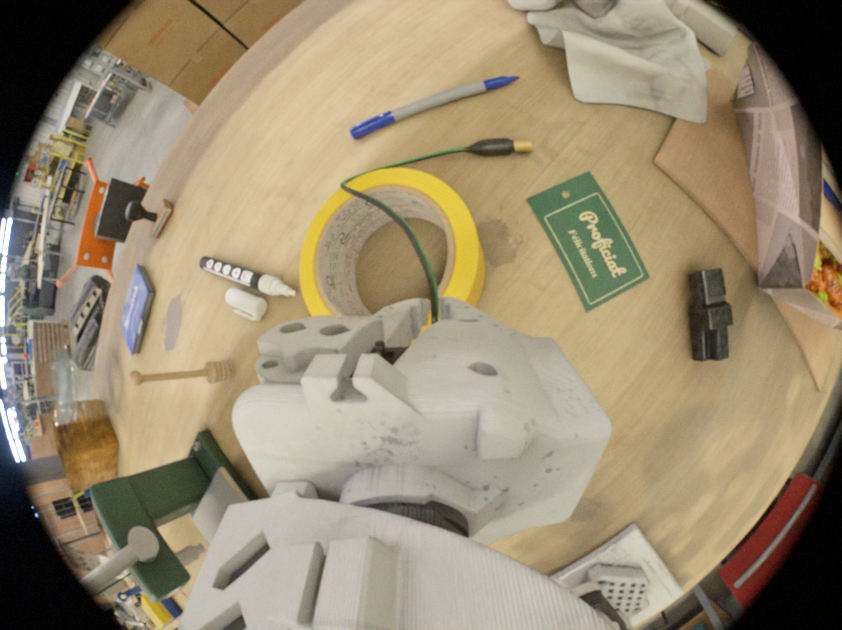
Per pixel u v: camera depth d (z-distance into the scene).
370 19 0.238
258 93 0.272
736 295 0.148
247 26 0.900
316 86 0.246
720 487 0.140
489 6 0.202
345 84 0.236
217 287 0.263
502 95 0.198
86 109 4.848
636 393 0.170
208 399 0.264
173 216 0.300
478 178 0.202
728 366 0.148
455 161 0.206
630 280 0.173
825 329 0.101
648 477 0.162
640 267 0.171
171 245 0.296
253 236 0.252
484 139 0.191
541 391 0.050
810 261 0.068
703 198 0.152
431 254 0.209
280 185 0.247
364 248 0.221
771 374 0.132
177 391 0.282
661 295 0.167
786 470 0.111
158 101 2.135
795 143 0.057
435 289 0.126
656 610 0.130
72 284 2.835
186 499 0.197
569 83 0.184
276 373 0.051
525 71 0.194
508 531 0.054
